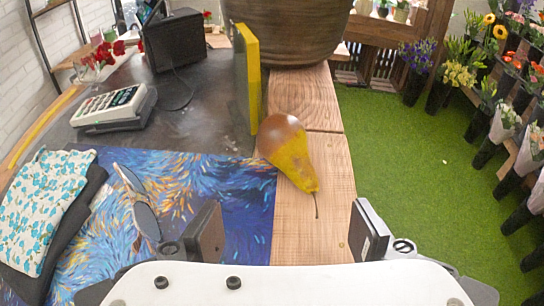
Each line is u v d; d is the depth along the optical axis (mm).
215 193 294
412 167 1527
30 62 767
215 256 113
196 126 389
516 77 1353
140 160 328
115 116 363
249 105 330
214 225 116
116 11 1426
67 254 207
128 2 8063
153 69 512
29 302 131
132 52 649
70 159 305
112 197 278
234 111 419
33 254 163
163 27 461
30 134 368
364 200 120
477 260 990
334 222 270
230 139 368
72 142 354
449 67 1619
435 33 1779
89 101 389
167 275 54
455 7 1896
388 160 1586
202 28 519
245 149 353
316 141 369
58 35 927
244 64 304
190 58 553
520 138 1253
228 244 246
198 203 282
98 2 1188
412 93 1956
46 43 850
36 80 844
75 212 234
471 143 1725
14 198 217
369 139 1738
